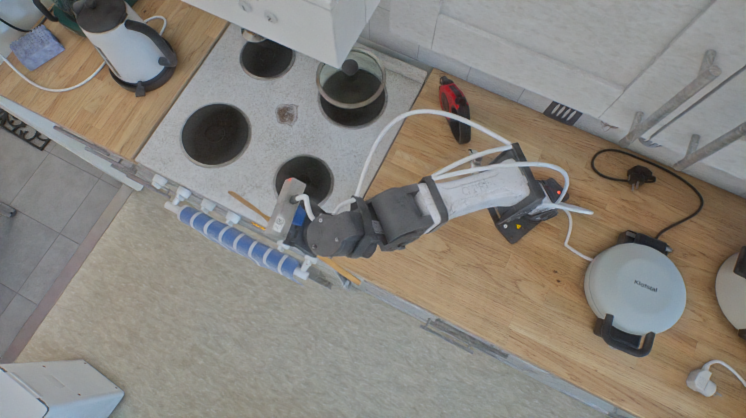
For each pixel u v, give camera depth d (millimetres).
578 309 1058
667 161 1147
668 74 505
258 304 1950
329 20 475
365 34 1267
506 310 1059
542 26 539
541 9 518
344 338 1905
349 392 1842
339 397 1837
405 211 628
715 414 989
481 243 1107
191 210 1303
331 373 1865
